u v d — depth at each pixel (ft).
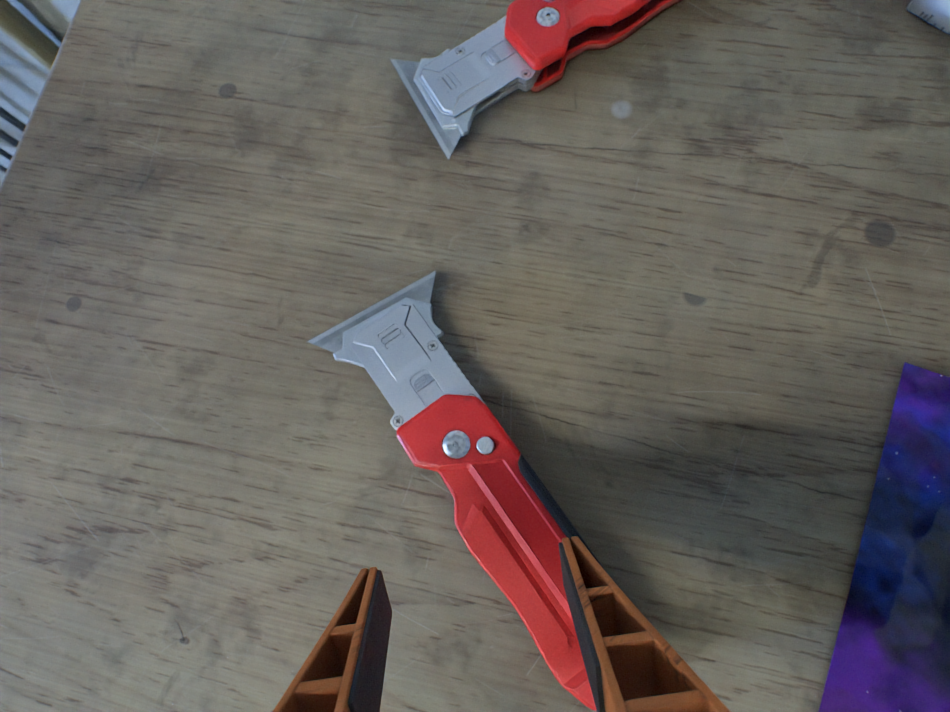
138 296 0.773
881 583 0.611
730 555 0.635
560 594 0.577
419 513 0.674
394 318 0.683
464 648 0.634
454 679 0.628
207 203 0.799
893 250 0.704
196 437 0.718
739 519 0.644
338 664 0.369
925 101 0.749
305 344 0.737
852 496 0.640
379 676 0.371
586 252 0.736
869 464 0.647
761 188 0.738
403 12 0.851
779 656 0.608
